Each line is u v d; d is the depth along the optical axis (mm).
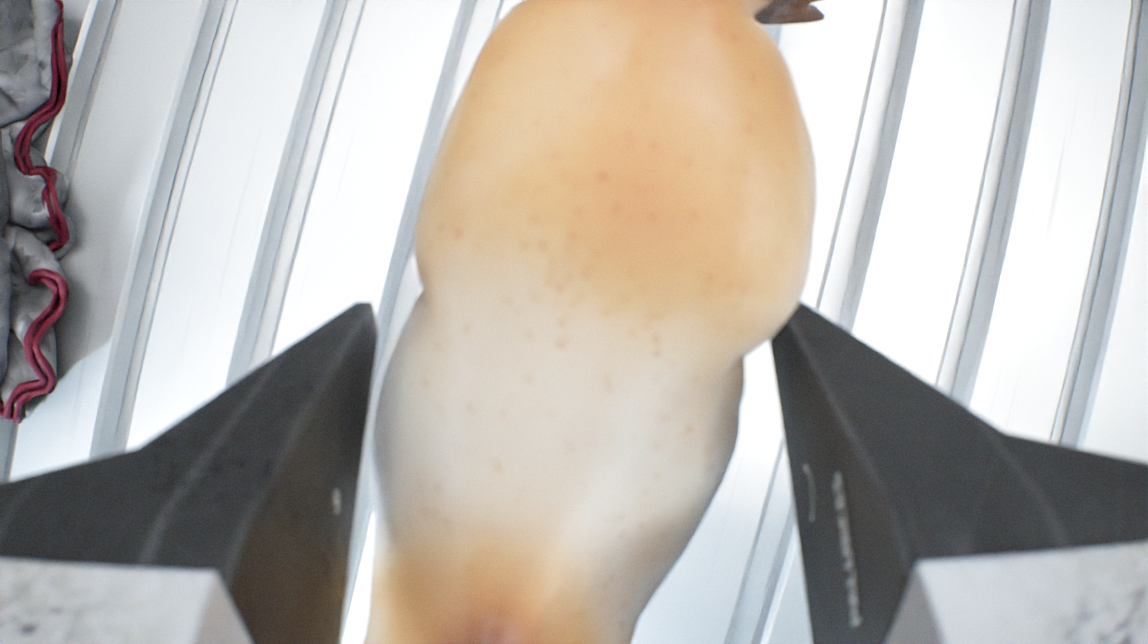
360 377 120
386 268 229
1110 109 223
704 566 227
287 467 89
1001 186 232
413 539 111
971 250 236
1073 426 229
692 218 100
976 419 91
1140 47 230
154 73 231
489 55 113
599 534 108
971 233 225
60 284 217
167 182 238
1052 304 223
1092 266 235
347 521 111
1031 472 81
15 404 219
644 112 102
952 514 76
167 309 231
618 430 105
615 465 107
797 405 111
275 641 83
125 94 231
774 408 226
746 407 226
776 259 104
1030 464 82
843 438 90
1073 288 223
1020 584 67
